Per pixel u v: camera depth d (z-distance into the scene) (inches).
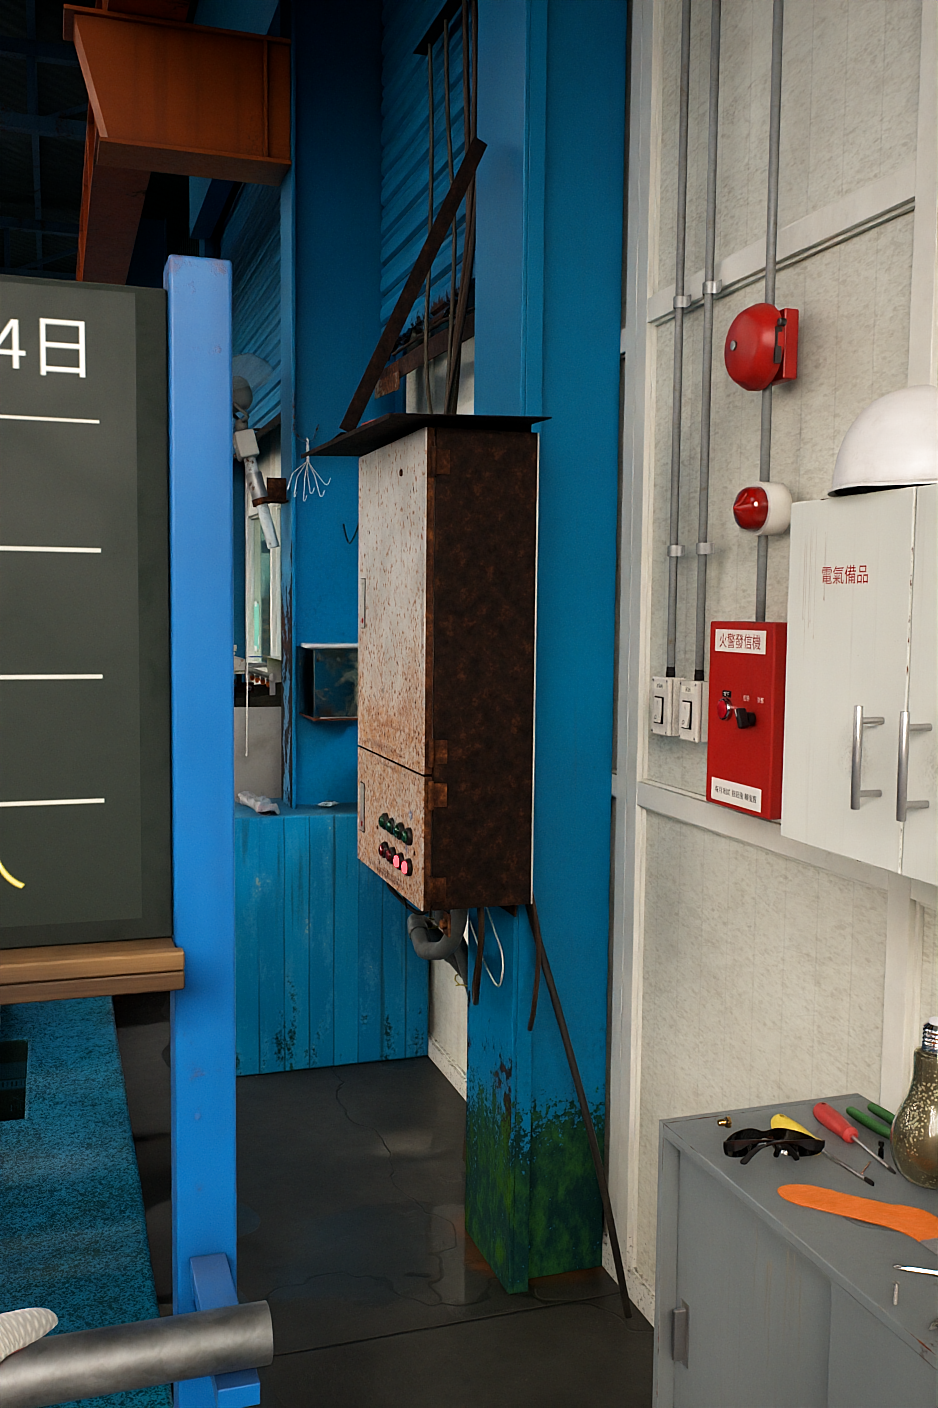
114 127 154.87
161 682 31.73
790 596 71.91
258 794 193.00
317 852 164.79
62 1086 141.98
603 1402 97.60
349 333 169.69
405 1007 170.47
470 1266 117.52
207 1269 32.23
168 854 32.14
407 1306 110.70
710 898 98.93
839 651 67.51
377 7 167.38
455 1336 106.22
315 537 170.45
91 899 31.59
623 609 111.19
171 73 156.49
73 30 156.77
